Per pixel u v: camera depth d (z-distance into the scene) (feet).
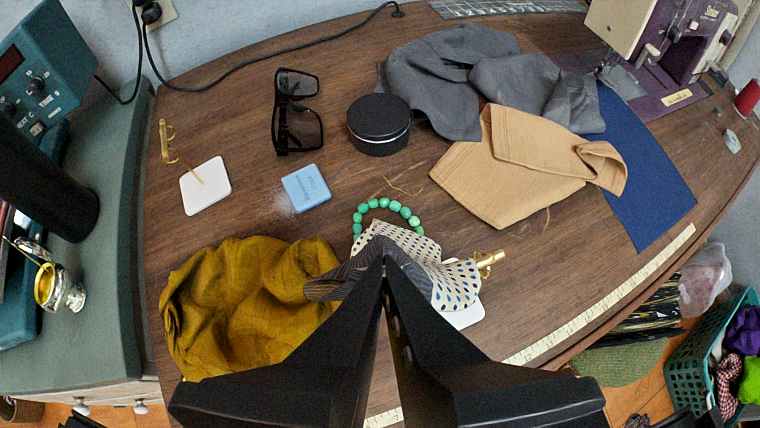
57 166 0.775
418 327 0.244
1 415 1.745
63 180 0.788
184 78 1.540
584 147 1.021
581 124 1.097
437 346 0.221
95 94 1.403
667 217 0.943
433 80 1.282
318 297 0.462
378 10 1.567
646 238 0.916
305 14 1.646
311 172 1.109
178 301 0.826
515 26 1.561
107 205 1.003
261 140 1.241
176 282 0.775
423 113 1.226
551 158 1.049
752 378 1.164
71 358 0.712
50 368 0.682
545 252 0.942
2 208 0.663
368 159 1.155
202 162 1.218
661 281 0.837
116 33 1.189
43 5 0.567
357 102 1.127
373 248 0.439
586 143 1.025
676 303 1.518
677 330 1.386
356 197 1.084
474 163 1.093
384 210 1.054
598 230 0.957
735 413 1.330
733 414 1.249
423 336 0.233
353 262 0.466
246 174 1.167
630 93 1.284
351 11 1.733
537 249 0.949
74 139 1.253
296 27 1.702
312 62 1.463
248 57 1.551
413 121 1.212
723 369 1.636
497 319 0.861
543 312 0.854
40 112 0.774
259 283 0.864
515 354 0.806
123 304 0.845
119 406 1.697
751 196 1.975
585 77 1.223
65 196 0.793
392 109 1.099
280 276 0.780
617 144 1.122
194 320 0.751
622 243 0.924
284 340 0.731
